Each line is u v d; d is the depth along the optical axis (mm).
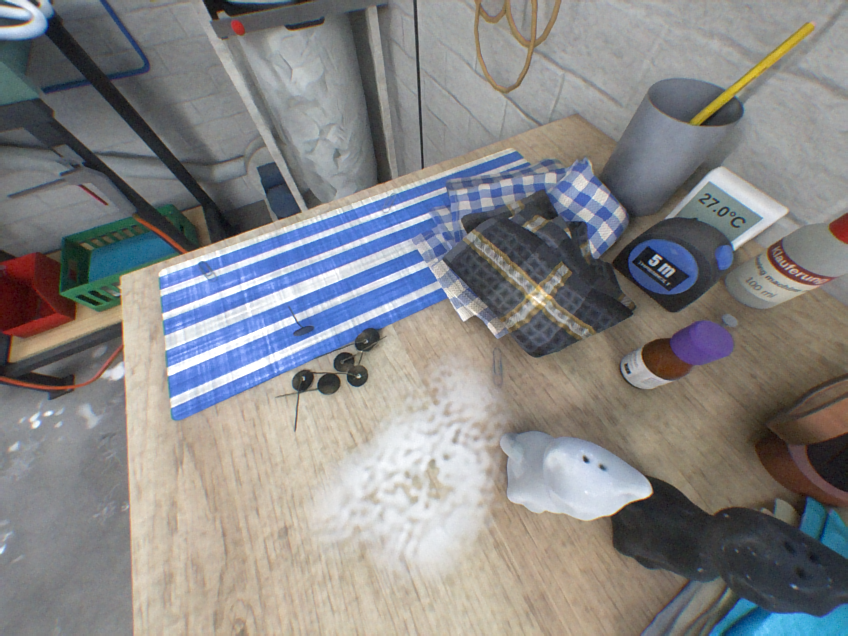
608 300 237
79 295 1011
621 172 305
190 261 301
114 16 931
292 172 1381
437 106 788
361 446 221
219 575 187
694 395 238
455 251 253
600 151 386
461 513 201
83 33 941
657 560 159
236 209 1587
